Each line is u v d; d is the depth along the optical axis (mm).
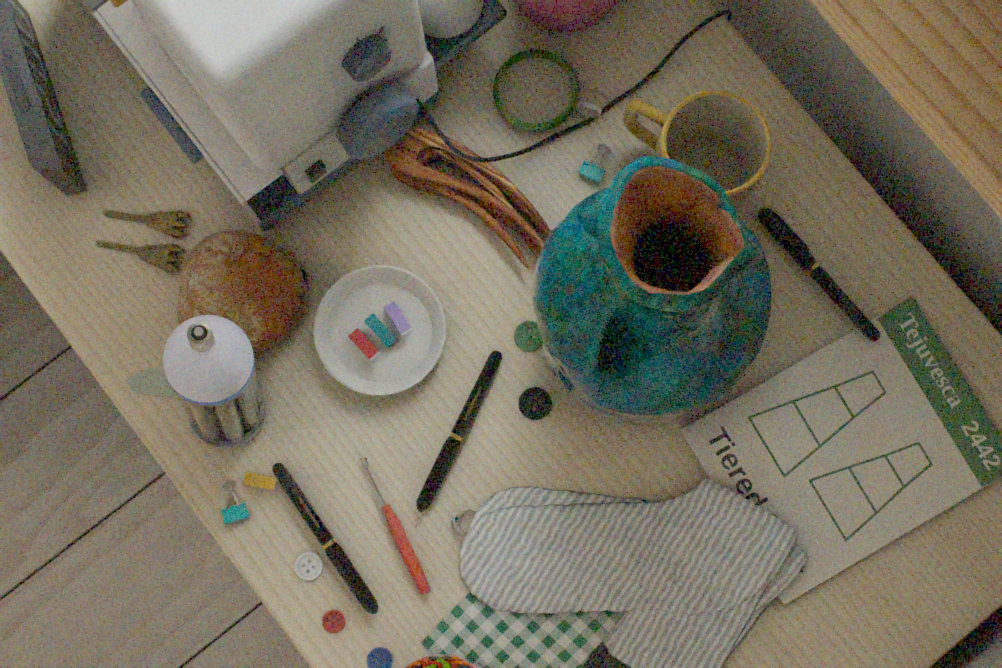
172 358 924
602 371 945
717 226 822
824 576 1040
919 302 1084
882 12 523
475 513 1050
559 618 1039
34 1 1131
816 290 1086
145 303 1085
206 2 827
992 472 1053
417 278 1072
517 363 1076
